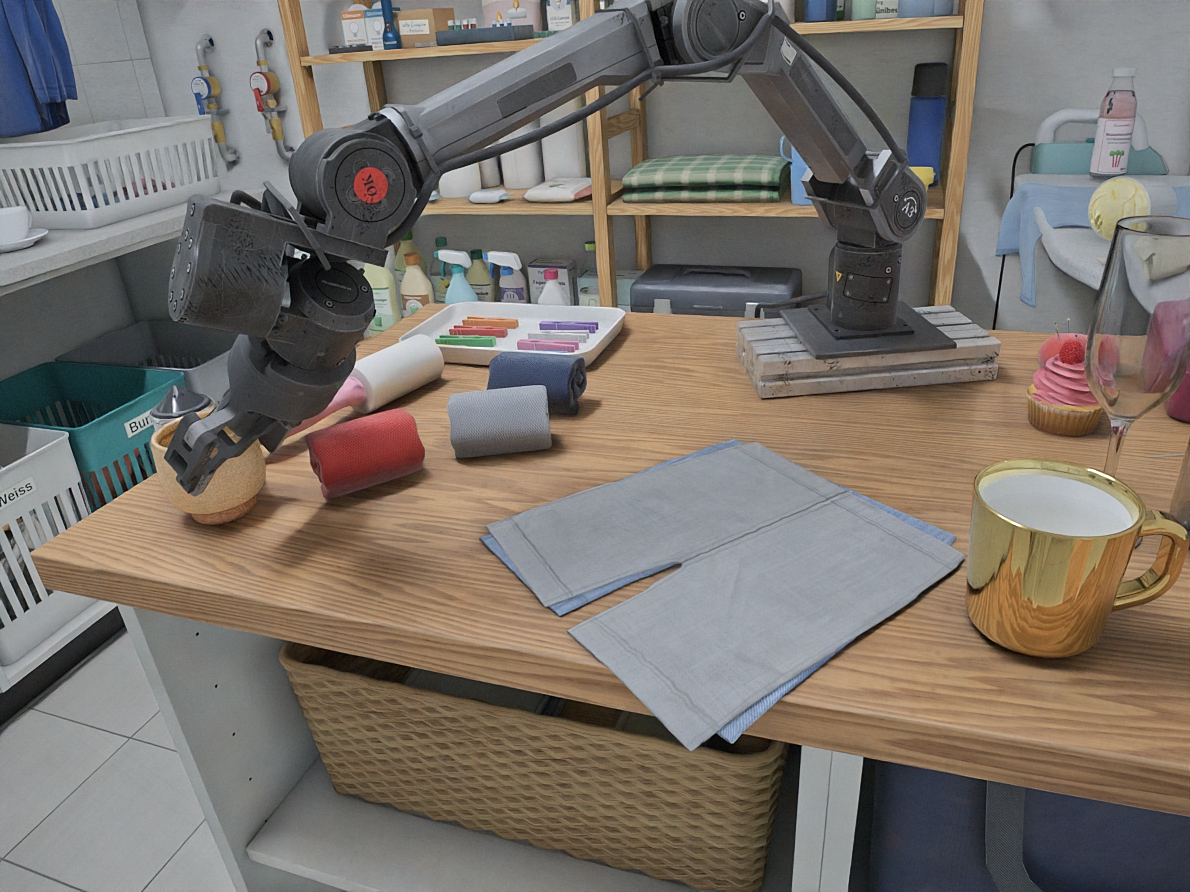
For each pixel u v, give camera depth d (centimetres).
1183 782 40.4
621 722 91.8
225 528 66.2
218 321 48.2
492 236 244.8
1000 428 73.2
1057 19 177.8
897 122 197.2
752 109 206.4
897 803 64.4
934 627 50.5
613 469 71.0
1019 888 61.5
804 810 55.1
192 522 67.3
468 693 95.3
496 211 201.8
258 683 85.9
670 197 189.5
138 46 250.5
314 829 87.3
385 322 231.0
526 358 80.7
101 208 190.0
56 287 232.3
